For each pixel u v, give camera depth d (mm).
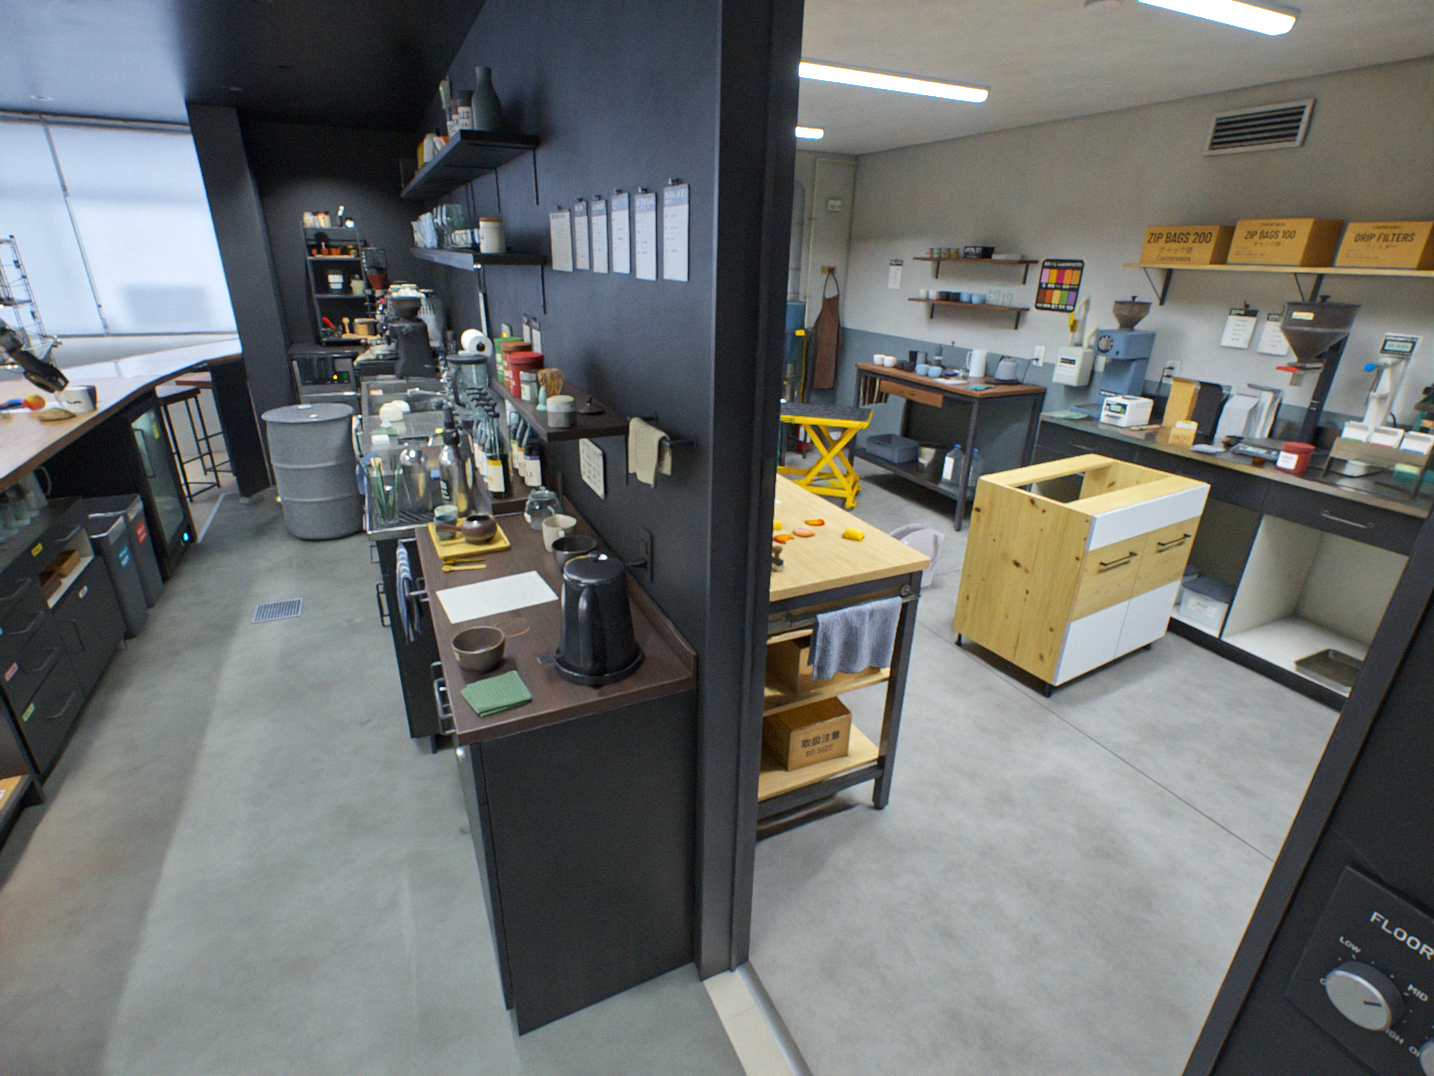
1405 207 2774
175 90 3804
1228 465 2933
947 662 3053
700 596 1350
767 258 1098
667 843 1556
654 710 1406
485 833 1338
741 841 1561
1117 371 3704
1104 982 1717
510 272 2593
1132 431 3390
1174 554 2922
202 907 1856
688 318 1213
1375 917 419
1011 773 2405
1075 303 4122
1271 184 3165
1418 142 2714
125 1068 1492
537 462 2251
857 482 4944
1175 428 3268
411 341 4359
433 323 4573
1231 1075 524
